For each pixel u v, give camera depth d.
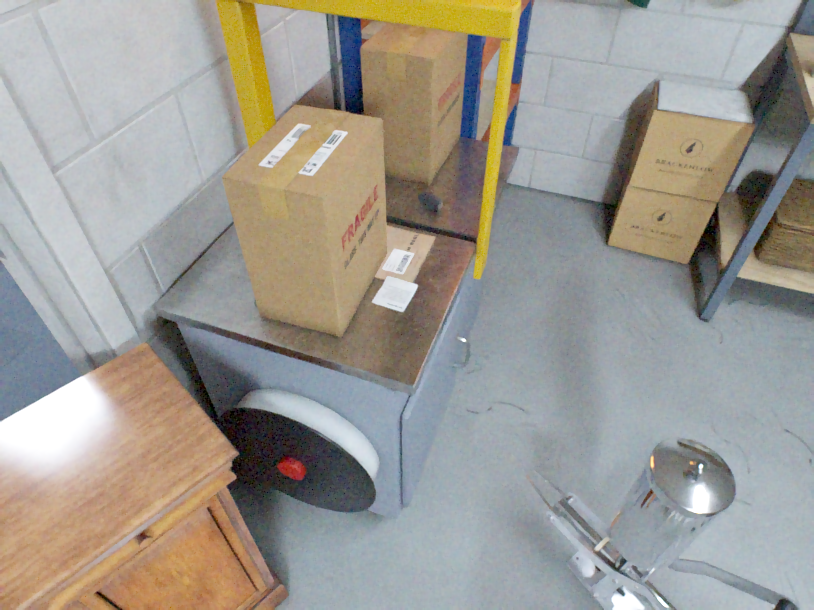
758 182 2.438
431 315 1.134
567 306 2.264
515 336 2.147
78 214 0.976
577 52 2.334
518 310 2.245
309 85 1.622
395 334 1.097
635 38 2.223
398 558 1.562
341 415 1.221
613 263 2.453
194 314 1.130
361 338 1.089
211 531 1.072
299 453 1.251
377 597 1.490
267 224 0.930
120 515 0.841
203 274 1.214
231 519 1.087
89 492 0.865
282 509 1.658
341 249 0.975
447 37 1.311
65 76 0.890
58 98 0.885
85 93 0.929
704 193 2.206
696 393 1.967
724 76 2.205
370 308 1.146
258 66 1.191
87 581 0.849
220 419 1.276
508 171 1.516
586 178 2.710
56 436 0.931
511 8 0.917
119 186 1.047
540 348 2.106
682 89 2.153
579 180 2.731
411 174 1.456
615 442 1.827
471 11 0.937
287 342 1.080
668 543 1.095
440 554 1.570
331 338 1.088
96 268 1.024
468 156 1.568
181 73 1.126
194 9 1.115
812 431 1.863
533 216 2.689
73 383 1.006
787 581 1.529
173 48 1.088
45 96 0.864
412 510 1.659
